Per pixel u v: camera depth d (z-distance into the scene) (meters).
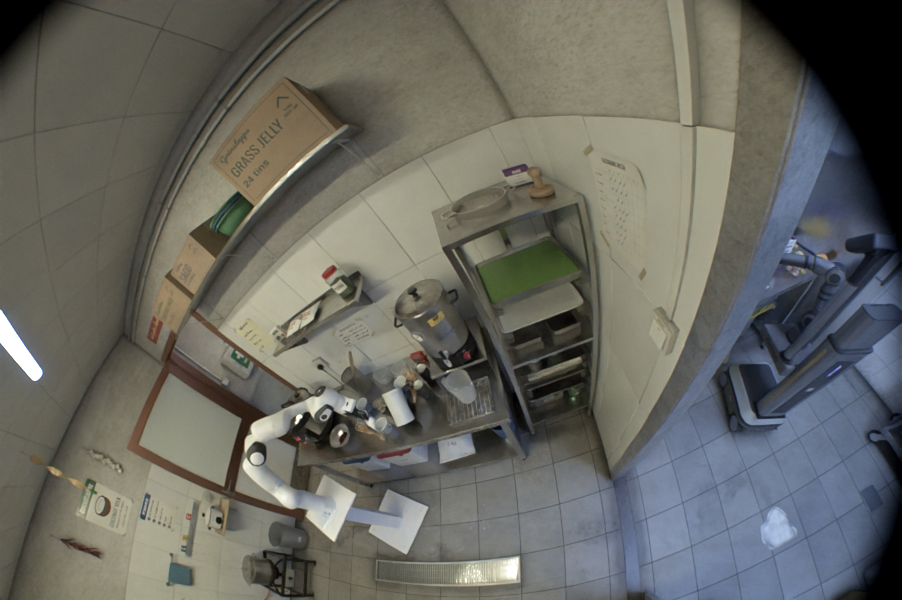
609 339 0.828
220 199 0.770
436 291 0.986
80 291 0.490
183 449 1.659
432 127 0.614
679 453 0.910
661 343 0.378
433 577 1.514
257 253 1.053
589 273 0.683
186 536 1.408
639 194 0.259
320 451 1.682
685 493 0.767
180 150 0.501
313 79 0.419
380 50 0.345
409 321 1.014
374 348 1.623
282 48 0.280
